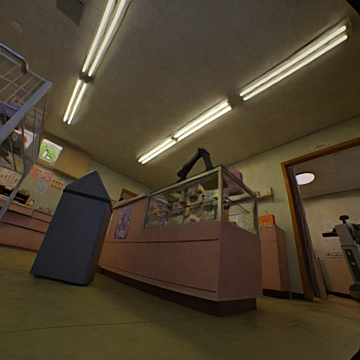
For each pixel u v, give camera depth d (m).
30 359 0.282
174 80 2.210
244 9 1.413
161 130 3.125
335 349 0.530
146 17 1.577
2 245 2.452
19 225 2.657
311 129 2.477
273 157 2.954
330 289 3.365
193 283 0.916
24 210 2.614
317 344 0.553
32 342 0.329
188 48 1.805
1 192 2.813
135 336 0.437
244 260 1.039
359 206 3.554
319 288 1.834
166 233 1.300
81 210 1.167
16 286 0.671
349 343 0.602
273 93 2.102
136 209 1.859
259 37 1.581
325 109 2.134
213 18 1.509
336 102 2.020
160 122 2.952
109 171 4.596
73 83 2.396
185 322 0.627
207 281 0.857
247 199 1.513
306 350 0.492
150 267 1.263
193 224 1.129
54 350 0.316
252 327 0.644
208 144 3.271
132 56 1.969
